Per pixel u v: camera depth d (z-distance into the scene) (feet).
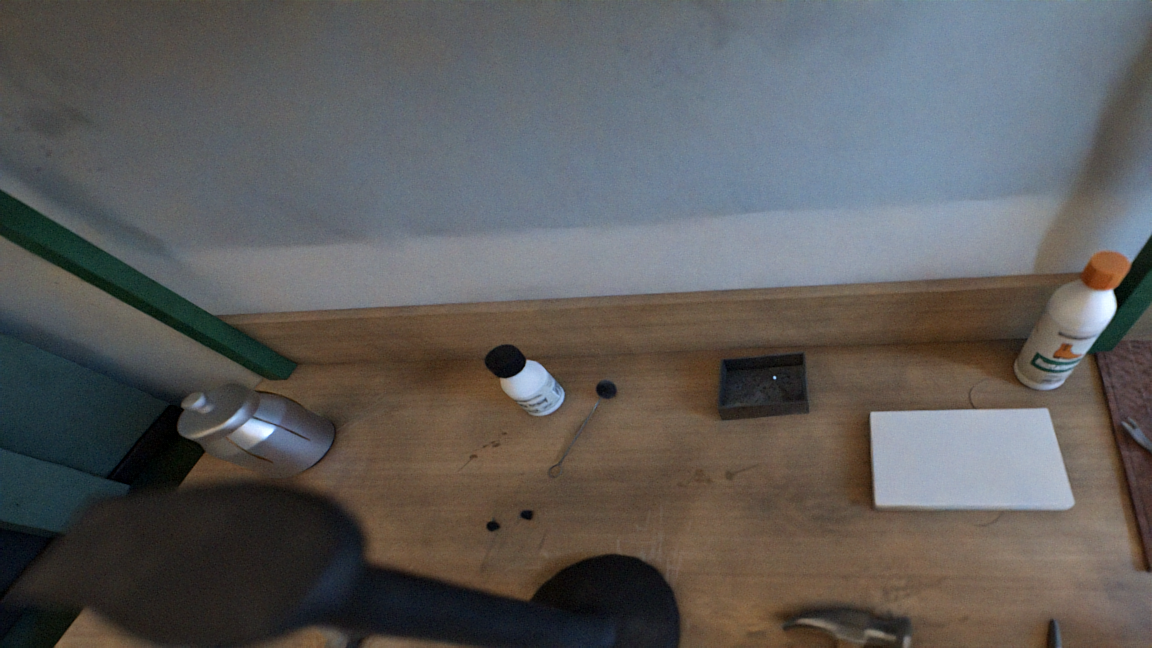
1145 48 0.995
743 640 1.290
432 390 1.889
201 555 0.438
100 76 1.115
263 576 0.420
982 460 1.439
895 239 1.443
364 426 1.826
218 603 0.411
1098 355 1.636
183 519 0.461
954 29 0.978
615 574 1.359
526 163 1.269
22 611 1.922
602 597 1.309
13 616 1.901
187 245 1.562
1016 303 1.568
